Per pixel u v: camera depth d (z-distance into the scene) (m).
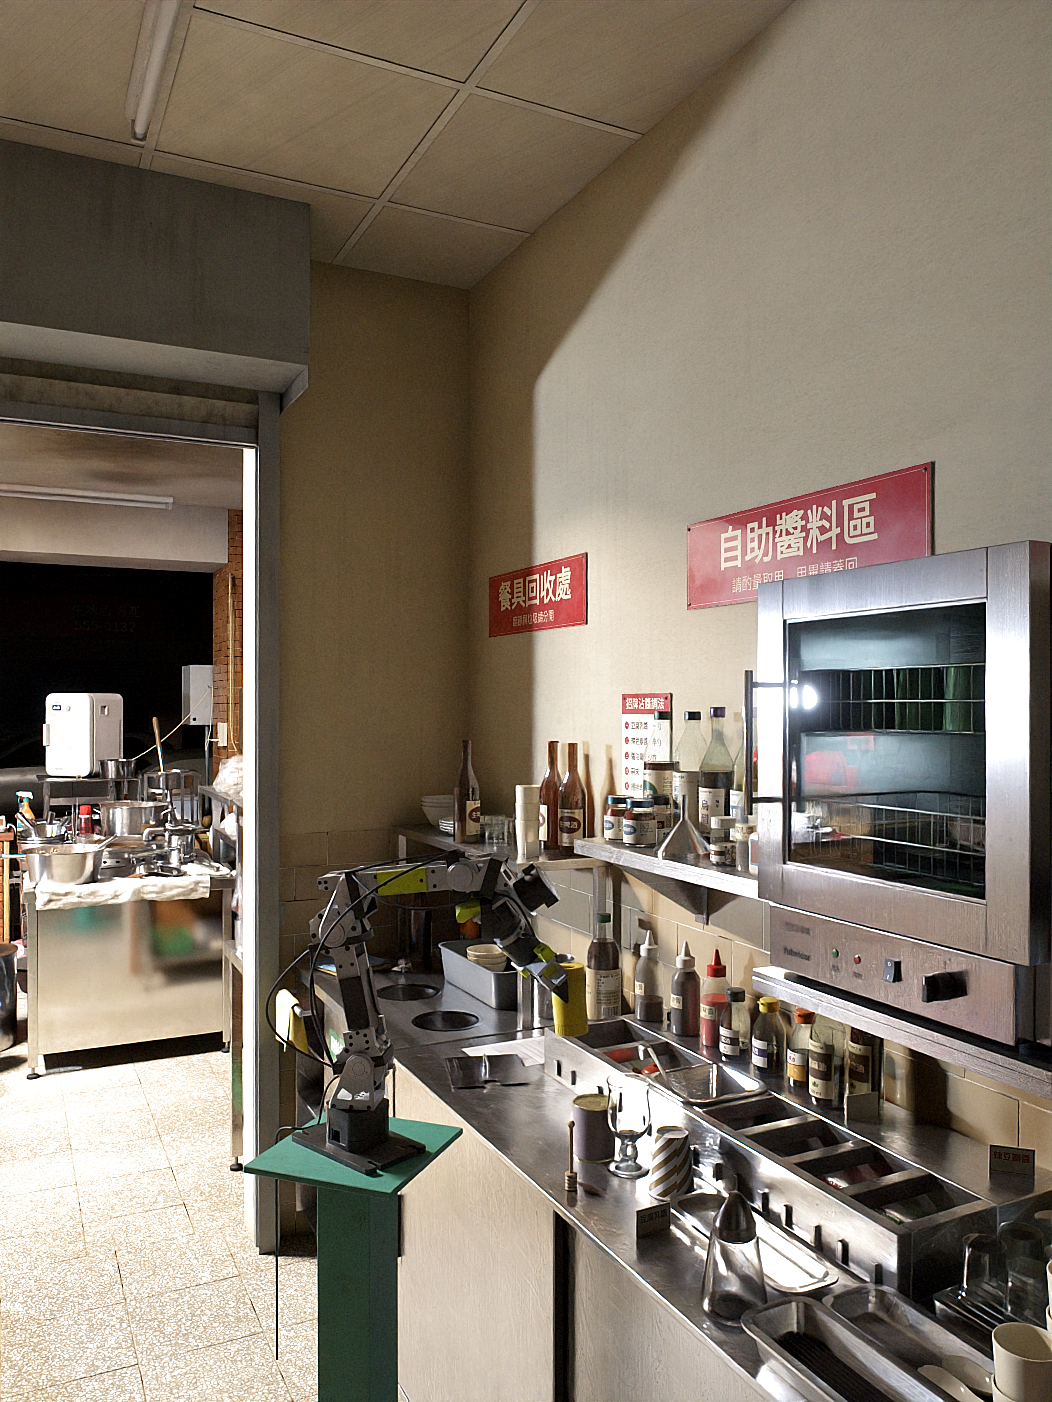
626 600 2.607
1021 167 1.589
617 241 2.645
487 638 3.356
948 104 1.712
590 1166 1.780
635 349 2.569
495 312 3.303
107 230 2.654
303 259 2.879
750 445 2.173
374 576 3.347
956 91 1.697
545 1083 2.174
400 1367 2.330
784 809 1.457
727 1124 1.836
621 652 2.628
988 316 1.645
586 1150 1.797
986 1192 1.469
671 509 2.431
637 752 2.550
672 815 2.275
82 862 4.673
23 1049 4.983
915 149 1.776
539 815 2.789
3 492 6.514
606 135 2.541
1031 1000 1.137
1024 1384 0.974
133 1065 4.770
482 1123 1.964
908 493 1.785
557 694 2.931
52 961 4.626
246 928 3.267
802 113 2.028
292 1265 3.062
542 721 3.013
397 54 2.222
